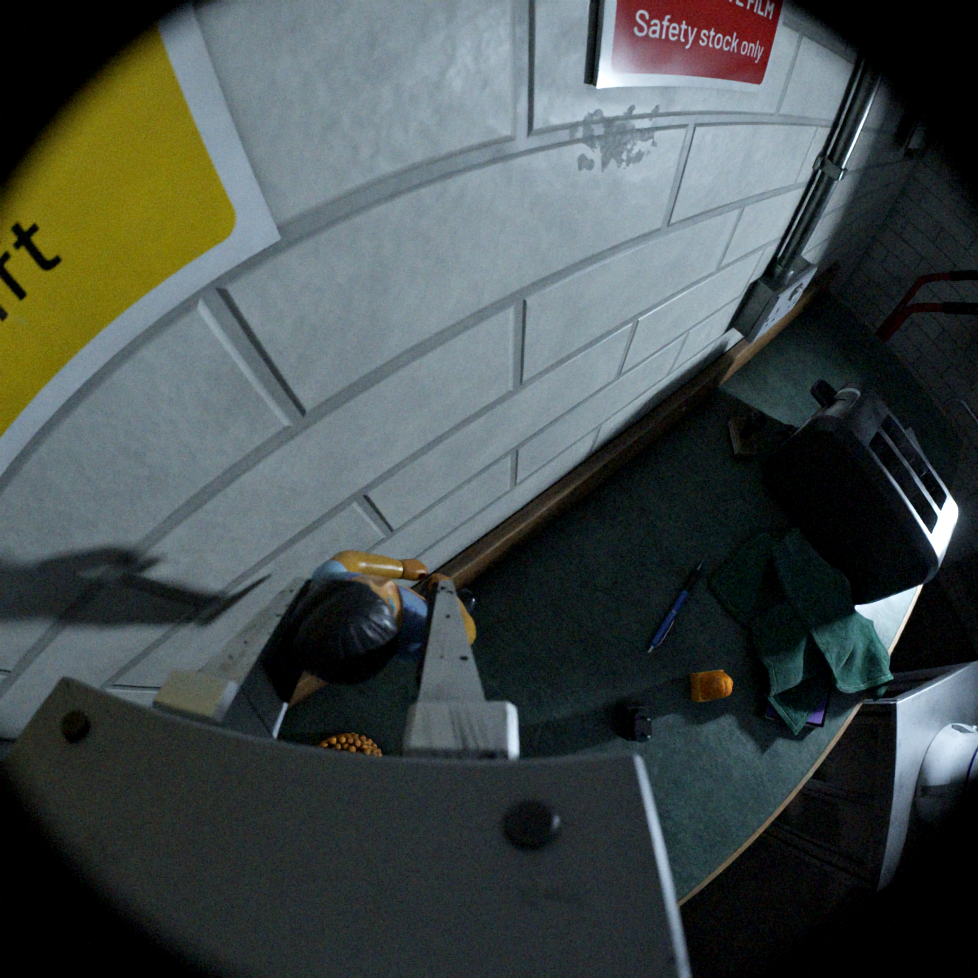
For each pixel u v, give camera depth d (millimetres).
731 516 523
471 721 62
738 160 184
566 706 439
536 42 80
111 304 71
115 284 68
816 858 464
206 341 103
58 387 72
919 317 895
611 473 543
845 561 436
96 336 73
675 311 311
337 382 154
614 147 134
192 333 98
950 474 527
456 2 60
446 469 273
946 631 1136
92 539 115
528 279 177
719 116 143
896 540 347
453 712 64
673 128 139
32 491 83
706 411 593
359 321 138
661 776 395
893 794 350
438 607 95
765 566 479
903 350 1027
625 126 126
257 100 60
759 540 490
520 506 451
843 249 632
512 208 137
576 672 455
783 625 429
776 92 141
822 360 639
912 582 337
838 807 928
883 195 544
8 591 90
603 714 432
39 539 94
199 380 111
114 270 65
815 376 622
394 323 150
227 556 186
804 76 134
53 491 90
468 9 63
